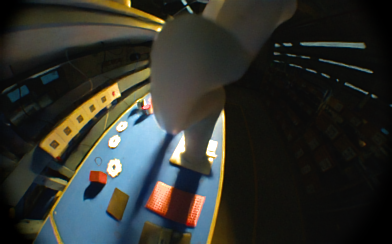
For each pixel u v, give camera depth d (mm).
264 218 355
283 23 1293
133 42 666
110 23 81
